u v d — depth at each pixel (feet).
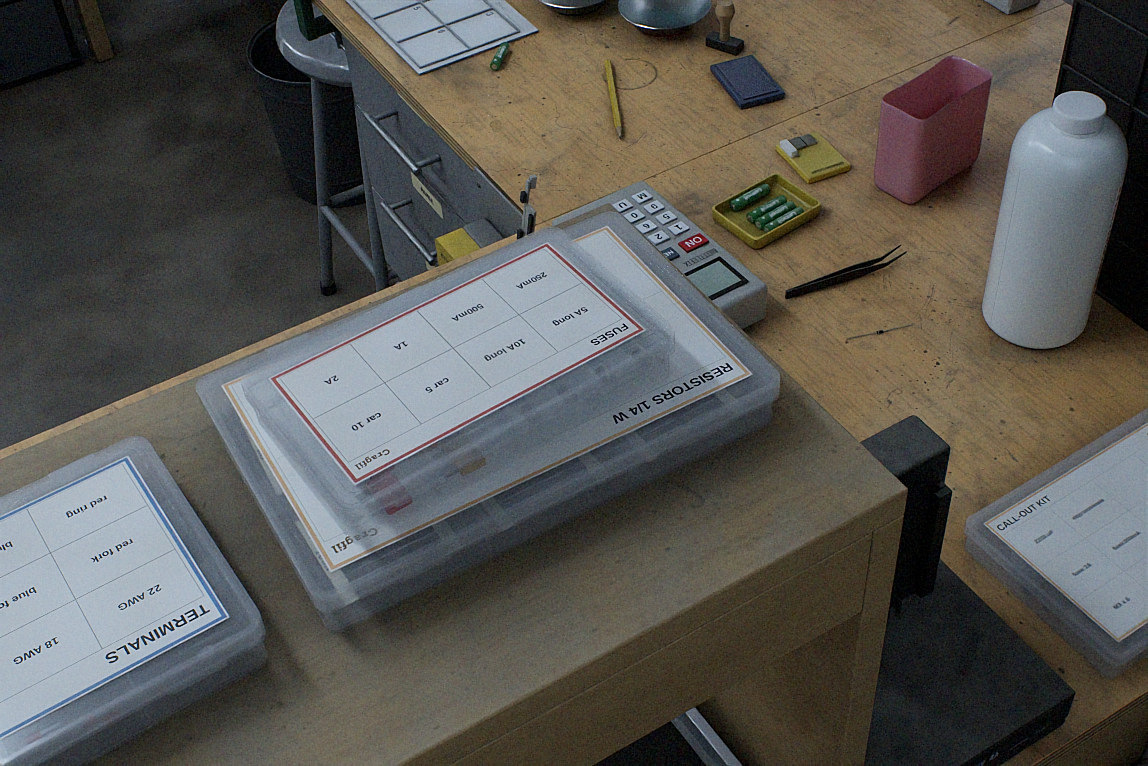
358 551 1.972
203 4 11.182
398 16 5.487
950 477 3.759
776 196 4.605
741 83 5.018
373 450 1.986
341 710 1.904
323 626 2.001
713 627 2.058
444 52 5.294
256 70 8.674
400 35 5.391
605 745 2.096
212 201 9.415
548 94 5.088
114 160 9.793
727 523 2.092
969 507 3.686
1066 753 3.244
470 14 5.470
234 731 1.890
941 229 4.461
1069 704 3.160
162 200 9.450
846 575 2.177
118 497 2.064
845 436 2.198
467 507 2.017
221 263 8.965
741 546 2.061
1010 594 3.491
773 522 2.088
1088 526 3.499
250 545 2.109
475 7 5.504
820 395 3.991
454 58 5.262
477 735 1.897
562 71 5.185
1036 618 3.439
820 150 4.733
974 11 5.322
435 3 5.540
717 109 4.970
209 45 10.759
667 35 5.303
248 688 1.936
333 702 1.914
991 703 3.128
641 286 2.324
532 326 2.145
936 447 3.013
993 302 4.055
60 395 8.214
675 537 2.078
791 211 4.487
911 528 3.131
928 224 4.481
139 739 1.889
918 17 5.313
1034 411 3.907
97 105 10.274
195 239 9.146
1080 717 3.247
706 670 2.123
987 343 4.100
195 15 11.073
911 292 4.266
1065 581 3.389
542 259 2.252
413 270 6.268
